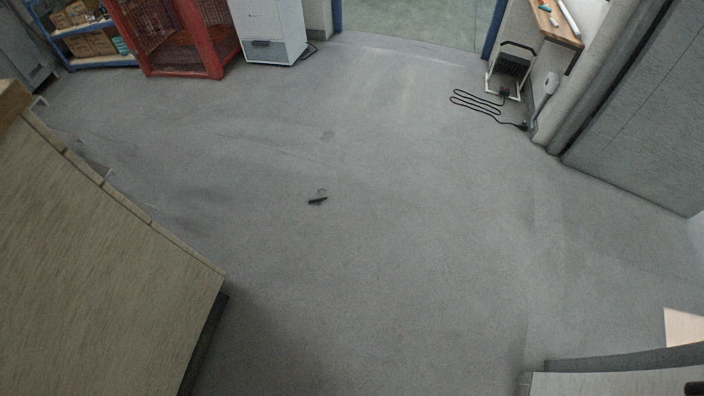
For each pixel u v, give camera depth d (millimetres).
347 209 1121
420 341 885
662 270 947
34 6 1401
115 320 470
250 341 886
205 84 1559
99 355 427
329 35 1752
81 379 378
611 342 829
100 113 1523
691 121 693
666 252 988
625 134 919
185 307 715
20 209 253
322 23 1624
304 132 1321
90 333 405
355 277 993
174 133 1361
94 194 384
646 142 888
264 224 1094
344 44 1709
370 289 972
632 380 372
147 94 1566
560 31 855
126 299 498
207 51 1368
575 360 668
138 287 530
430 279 985
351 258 1027
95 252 406
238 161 1248
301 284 982
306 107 1407
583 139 1051
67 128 1488
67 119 1544
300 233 1075
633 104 800
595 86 865
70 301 358
